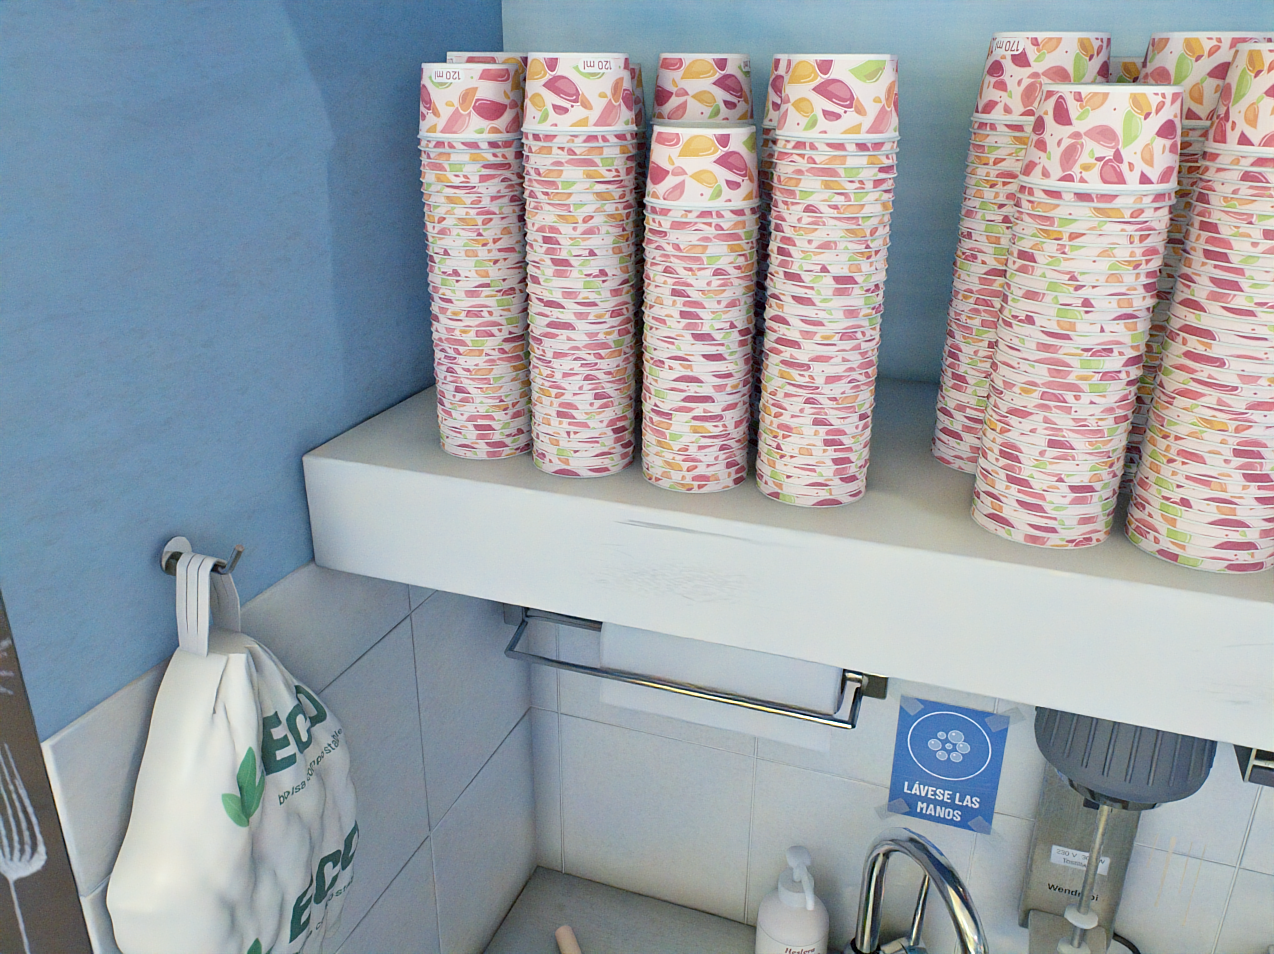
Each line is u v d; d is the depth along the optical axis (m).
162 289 0.586
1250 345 0.515
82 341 0.540
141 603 0.603
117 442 0.570
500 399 0.696
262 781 0.627
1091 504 0.576
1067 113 0.516
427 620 0.918
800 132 0.563
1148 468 0.573
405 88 0.783
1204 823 0.941
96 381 0.552
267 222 0.660
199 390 0.624
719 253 0.601
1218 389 0.529
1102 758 0.788
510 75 0.634
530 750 1.187
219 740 0.609
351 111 0.725
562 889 1.220
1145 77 0.598
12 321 0.500
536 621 1.125
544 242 0.628
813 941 1.024
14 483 0.513
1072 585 0.559
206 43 0.592
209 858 0.604
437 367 0.702
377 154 0.761
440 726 0.969
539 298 0.648
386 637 0.857
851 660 0.622
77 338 0.537
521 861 1.208
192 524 0.633
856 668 0.623
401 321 0.821
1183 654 0.551
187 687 0.609
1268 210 0.493
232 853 0.610
